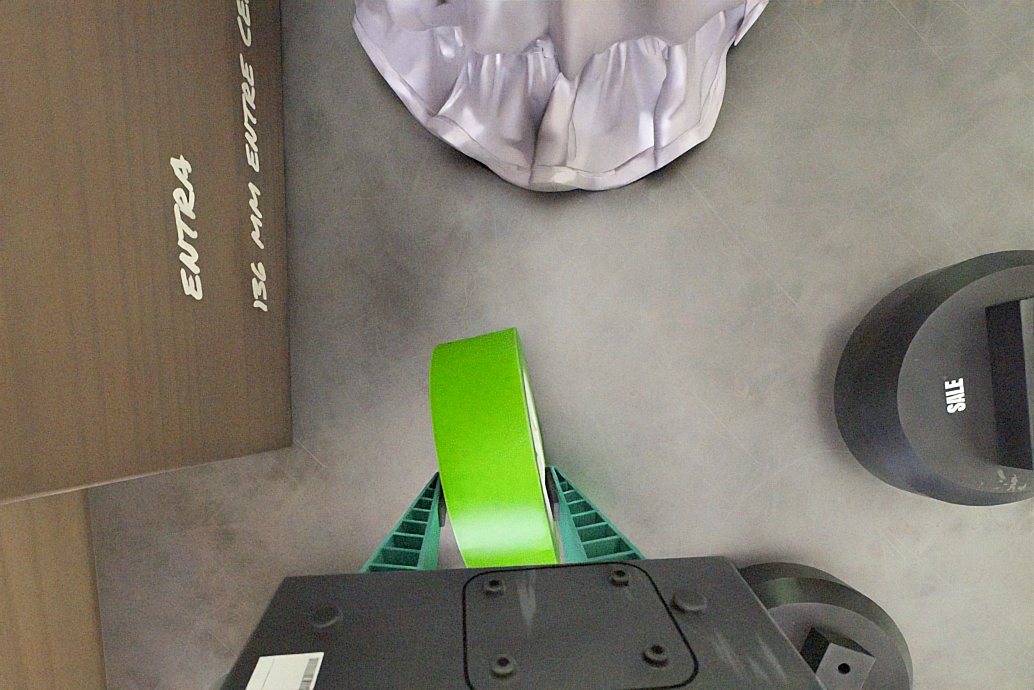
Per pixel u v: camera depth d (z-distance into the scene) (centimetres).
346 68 28.1
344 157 28.9
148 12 19.3
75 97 16.6
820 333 27.4
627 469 29.8
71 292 16.8
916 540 28.5
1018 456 22.9
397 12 19.8
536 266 28.6
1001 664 29.0
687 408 28.8
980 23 24.4
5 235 14.7
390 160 28.6
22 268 15.3
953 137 25.2
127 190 18.8
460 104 25.5
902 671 26.1
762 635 8.9
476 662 8.7
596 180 26.9
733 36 24.3
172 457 21.8
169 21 20.3
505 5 18.1
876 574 29.0
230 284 25.0
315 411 31.5
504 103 25.0
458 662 8.7
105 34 17.6
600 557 14.6
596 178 26.8
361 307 30.2
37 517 32.2
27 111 15.2
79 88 16.7
